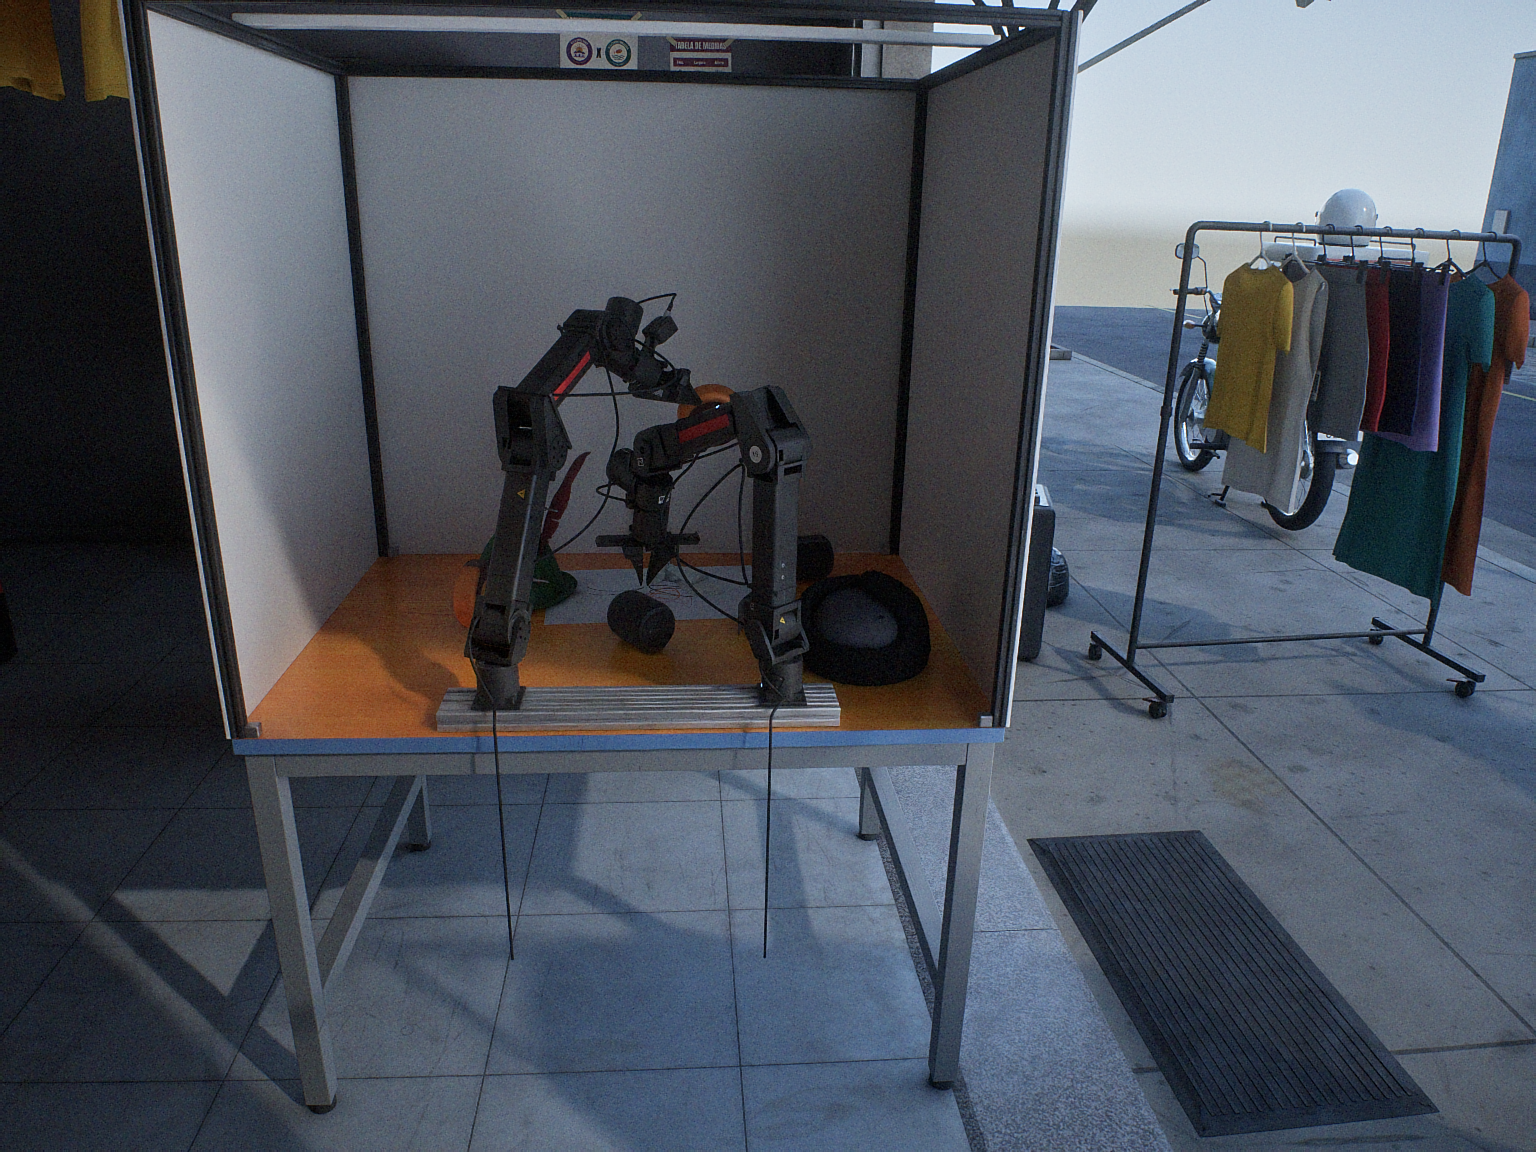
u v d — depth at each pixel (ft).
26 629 12.002
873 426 7.497
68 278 13.883
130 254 13.852
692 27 5.077
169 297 4.278
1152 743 10.058
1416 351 9.633
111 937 7.068
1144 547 10.662
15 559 14.272
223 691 4.850
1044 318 4.582
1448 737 10.265
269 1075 6.000
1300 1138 5.723
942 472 6.466
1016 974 6.967
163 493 14.942
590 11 13.346
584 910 7.528
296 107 5.785
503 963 6.977
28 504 14.833
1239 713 10.694
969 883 5.572
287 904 5.291
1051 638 12.464
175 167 4.367
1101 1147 5.658
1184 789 9.264
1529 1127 5.773
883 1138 5.718
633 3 4.048
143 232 13.776
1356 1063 6.218
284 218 5.629
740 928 7.384
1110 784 9.326
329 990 5.762
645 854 8.196
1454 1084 6.082
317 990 5.568
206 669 11.128
